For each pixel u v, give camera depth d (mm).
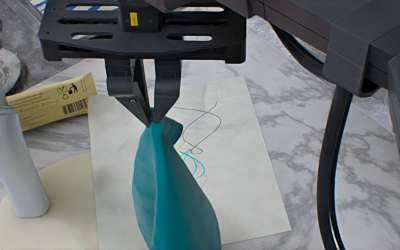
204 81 1093
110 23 598
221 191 942
